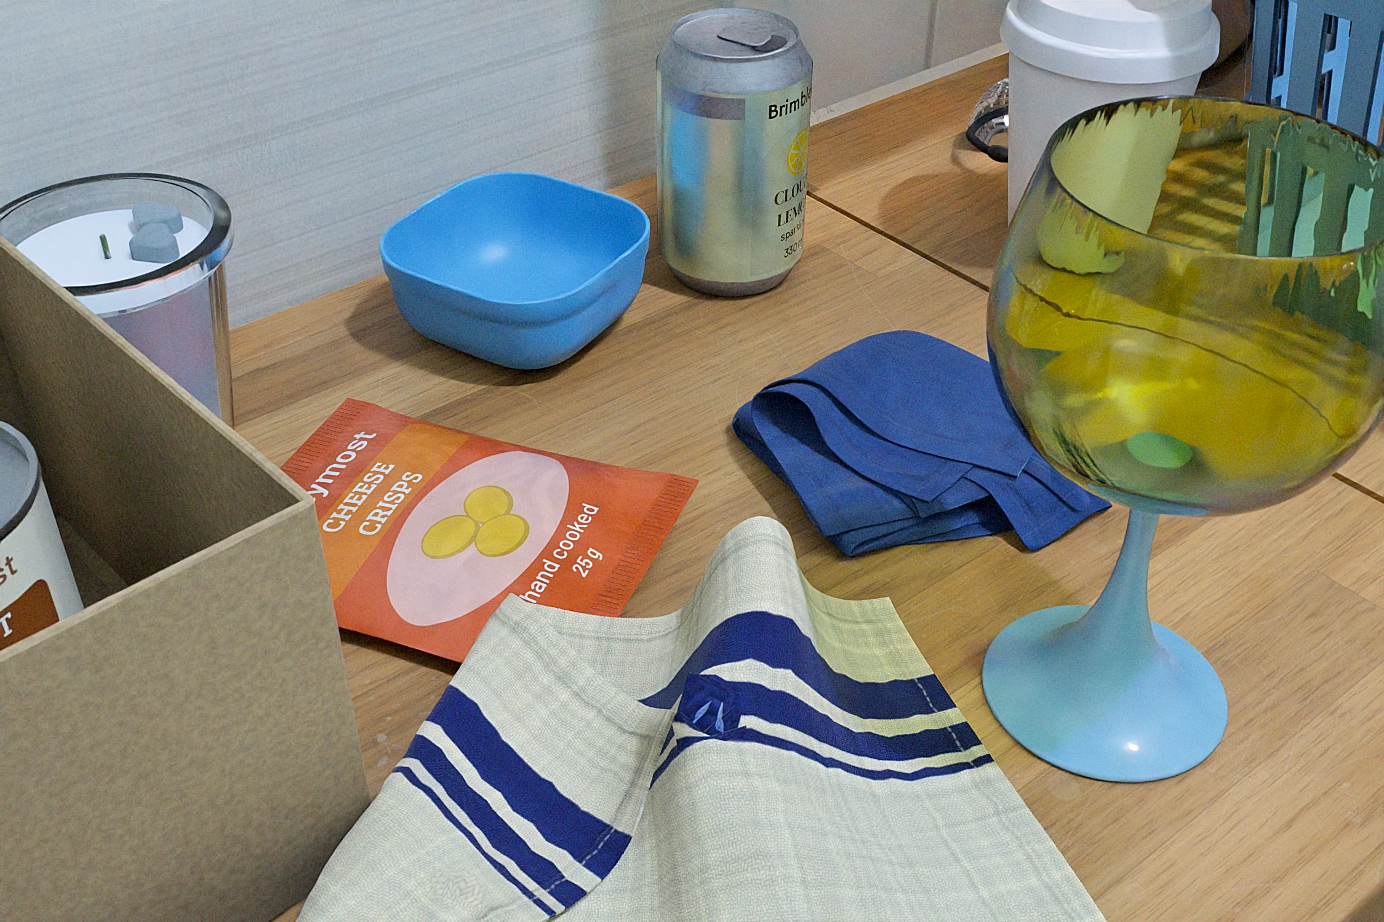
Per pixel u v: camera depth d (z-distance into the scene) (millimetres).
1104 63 616
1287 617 519
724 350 650
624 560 531
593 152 754
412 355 646
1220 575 536
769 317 671
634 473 568
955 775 462
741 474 582
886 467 562
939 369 597
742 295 683
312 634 381
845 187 769
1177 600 526
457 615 502
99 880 368
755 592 450
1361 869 436
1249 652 506
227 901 404
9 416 517
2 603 388
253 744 384
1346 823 449
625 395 623
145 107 595
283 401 619
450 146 697
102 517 506
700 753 420
